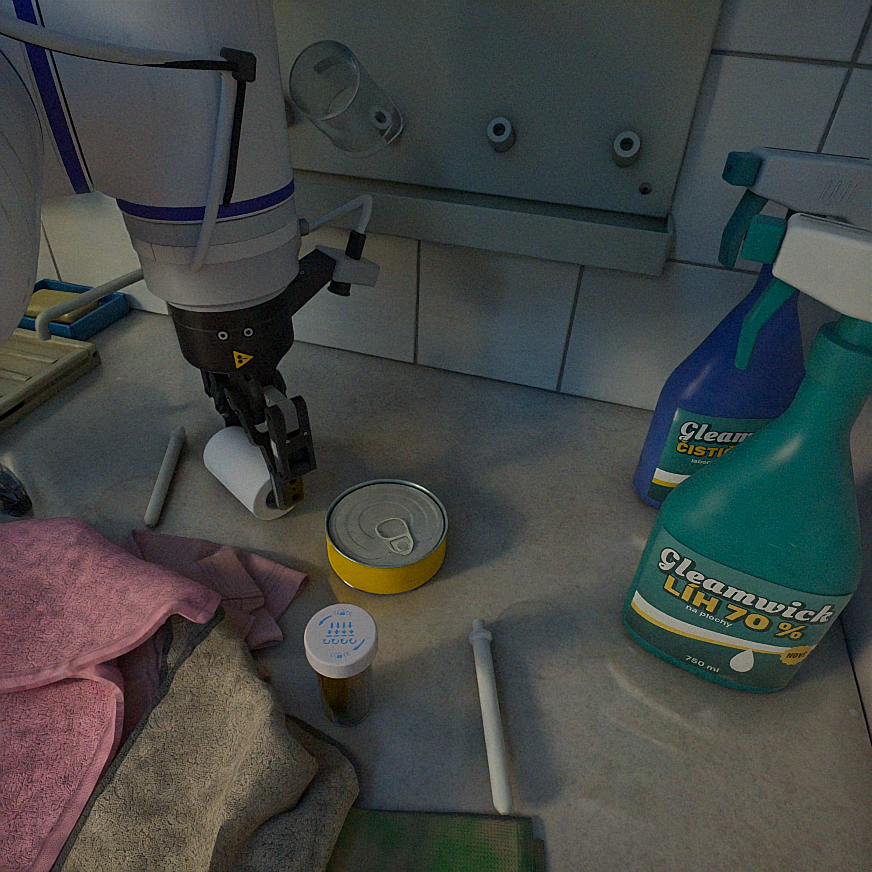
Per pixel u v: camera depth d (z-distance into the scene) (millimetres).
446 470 525
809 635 328
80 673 335
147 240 331
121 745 328
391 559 410
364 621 321
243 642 366
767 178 345
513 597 423
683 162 473
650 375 585
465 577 435
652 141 459
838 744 348
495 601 419
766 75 426
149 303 721
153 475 505
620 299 551
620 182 482
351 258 431
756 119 442
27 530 410
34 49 253
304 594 417
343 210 429
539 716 356
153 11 262
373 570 404
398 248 586
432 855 294
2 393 565
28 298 174
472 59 462
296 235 384
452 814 310
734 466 309
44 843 288
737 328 409
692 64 423
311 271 416
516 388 631
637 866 297
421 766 331
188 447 535
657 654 384
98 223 675
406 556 412
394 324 637
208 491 493
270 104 314
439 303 607
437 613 410
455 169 514
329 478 511
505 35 447
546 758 337
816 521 295
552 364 609
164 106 283
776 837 309
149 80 275
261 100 307
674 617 360
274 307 383
